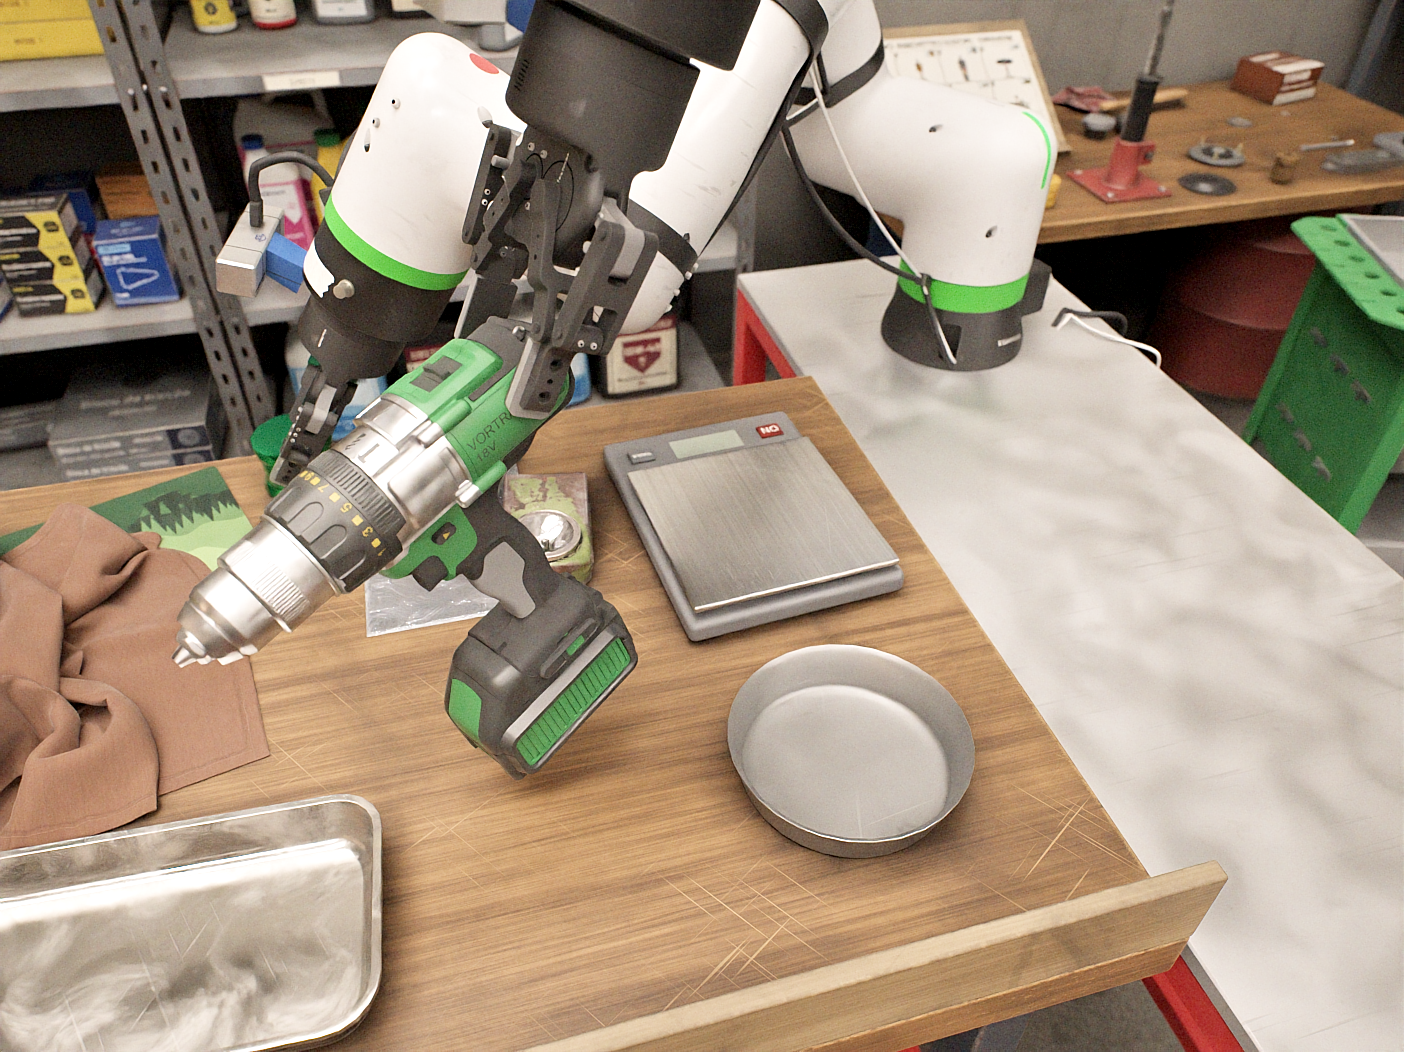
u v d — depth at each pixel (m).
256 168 0.704
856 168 1.066
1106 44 2.512
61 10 1.644
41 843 0.604
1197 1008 0.623
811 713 0.685
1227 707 0.756
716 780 0.647
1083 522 0.915
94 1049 0.517
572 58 0.412
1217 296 2.509
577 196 0.439
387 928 0.570
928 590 0.780
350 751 0.661
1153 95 1.959
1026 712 0.691
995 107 0.993
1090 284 2.968
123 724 0.638
